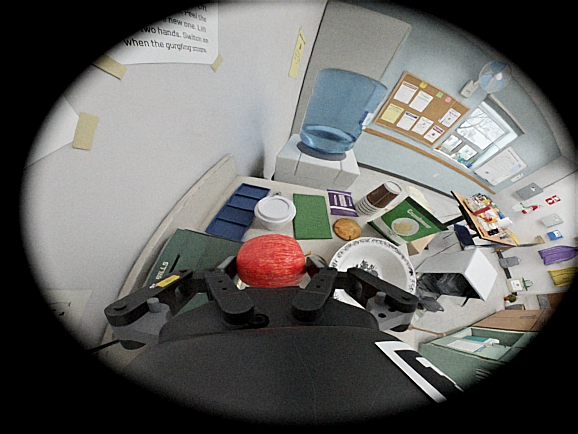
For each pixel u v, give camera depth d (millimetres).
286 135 1125
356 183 2012
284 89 528
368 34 366
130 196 130
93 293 72
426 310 881
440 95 970
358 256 323
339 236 357
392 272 292
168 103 121
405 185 2386
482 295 578
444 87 869
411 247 860
